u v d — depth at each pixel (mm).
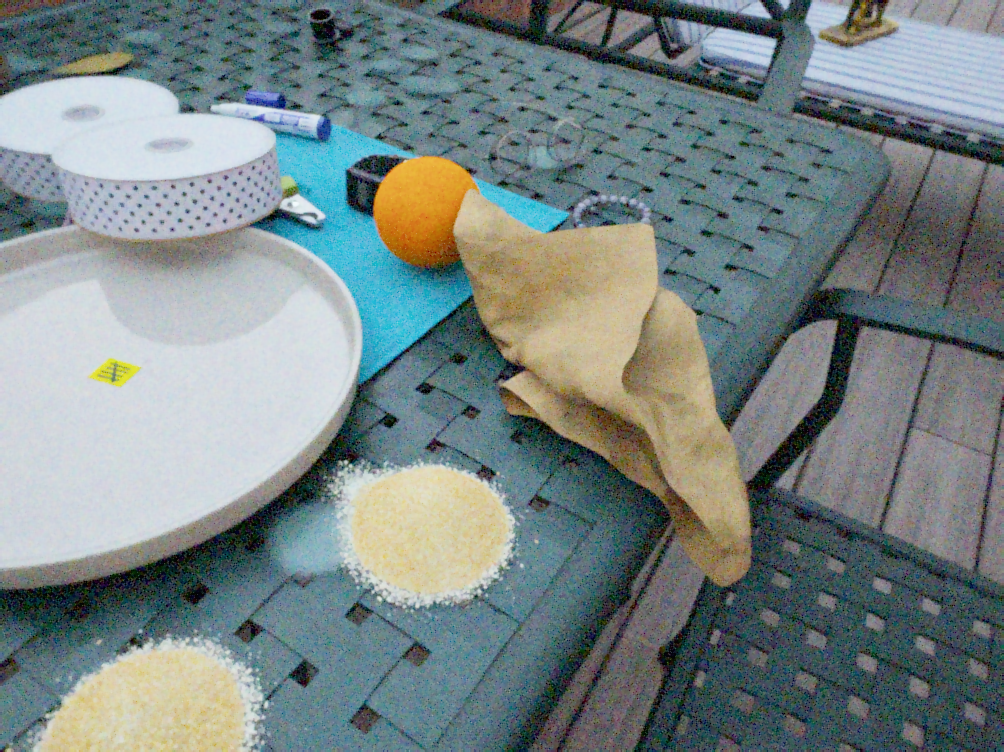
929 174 2286
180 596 361
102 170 495
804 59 1063
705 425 424
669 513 415
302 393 445
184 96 756
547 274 481
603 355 419
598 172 685
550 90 812
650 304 447
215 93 765
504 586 371
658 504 411
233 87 777
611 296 479
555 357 431
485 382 477
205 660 334
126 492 388
